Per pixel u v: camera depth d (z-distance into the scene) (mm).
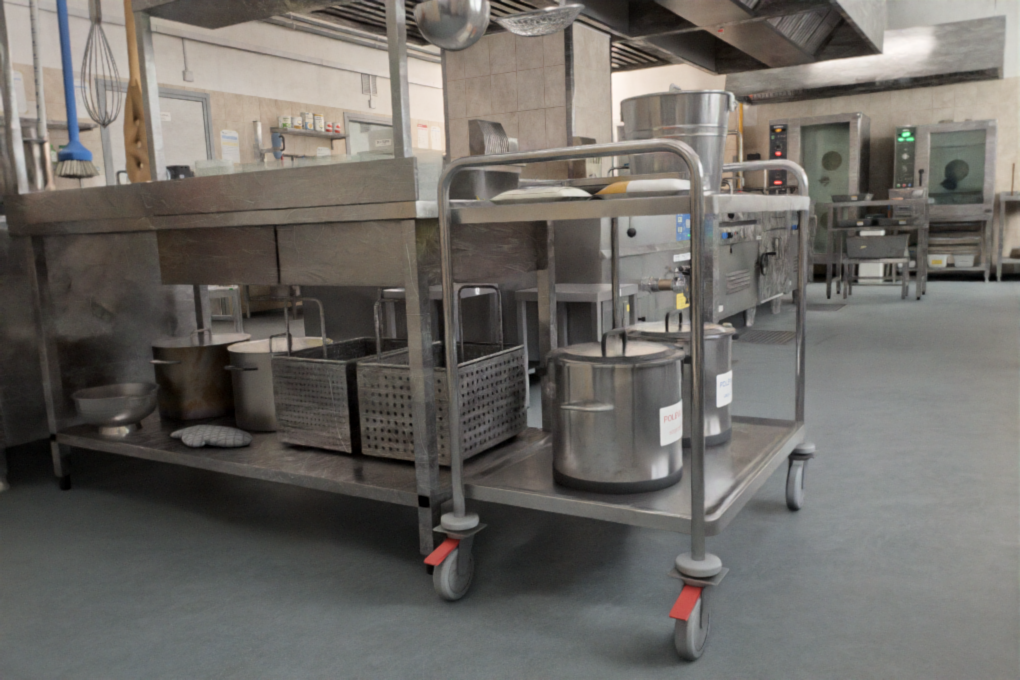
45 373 2645
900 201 7090
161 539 2241
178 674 1549
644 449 1724
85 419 2575
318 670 1543
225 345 2778
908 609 1685
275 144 7711
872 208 9616
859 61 8564
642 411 1711
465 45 1676
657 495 1717
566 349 1837
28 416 2758
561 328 3868
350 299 4531
